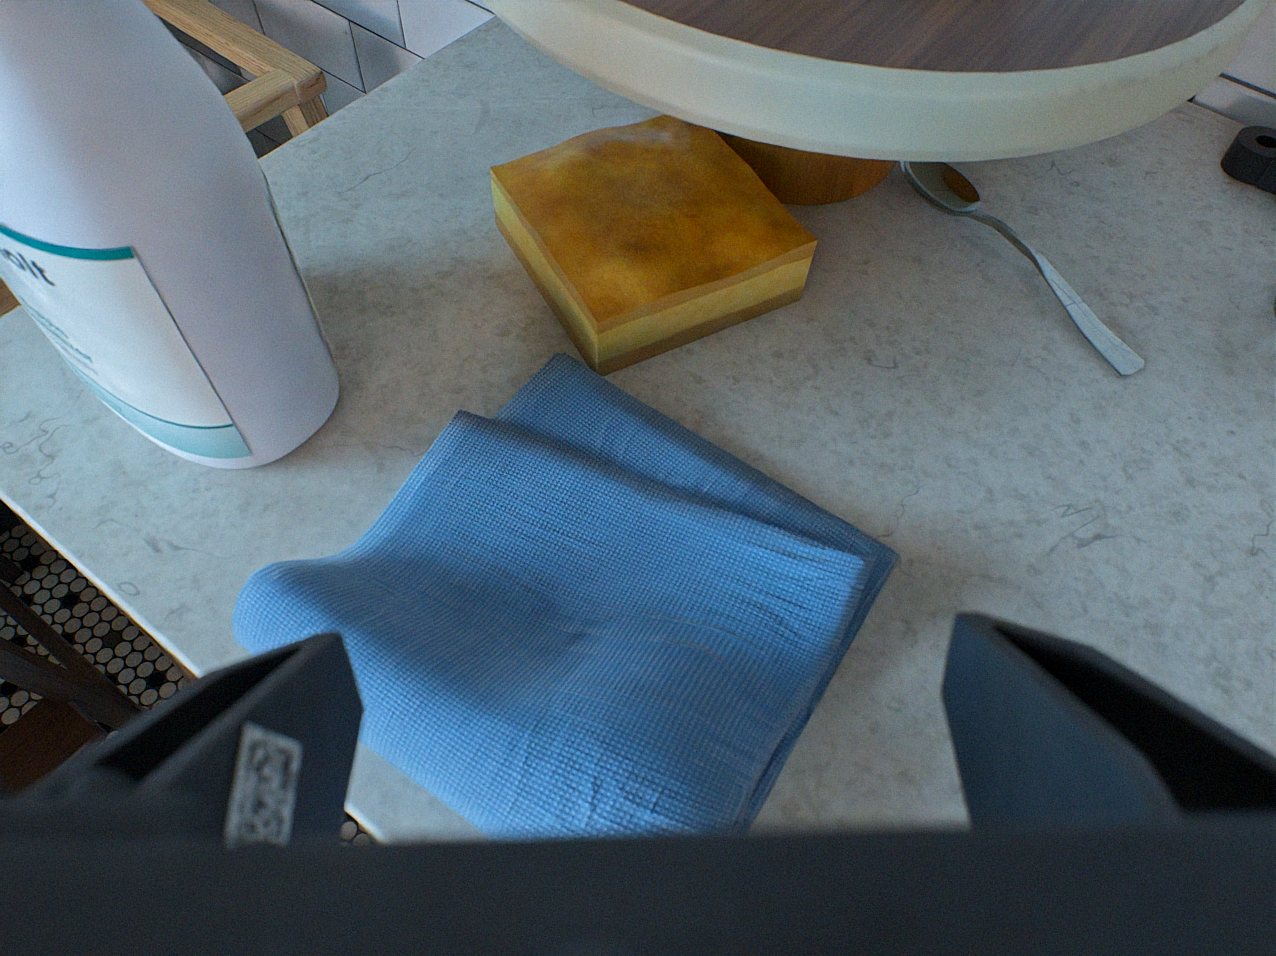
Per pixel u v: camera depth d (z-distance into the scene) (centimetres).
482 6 70.0
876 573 27.3
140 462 28.2
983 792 9.8
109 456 28.3
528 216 31.4
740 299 31.9
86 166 18.6
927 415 31.3
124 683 113.3
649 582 26.0
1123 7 24.7
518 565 26.2
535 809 20.4
